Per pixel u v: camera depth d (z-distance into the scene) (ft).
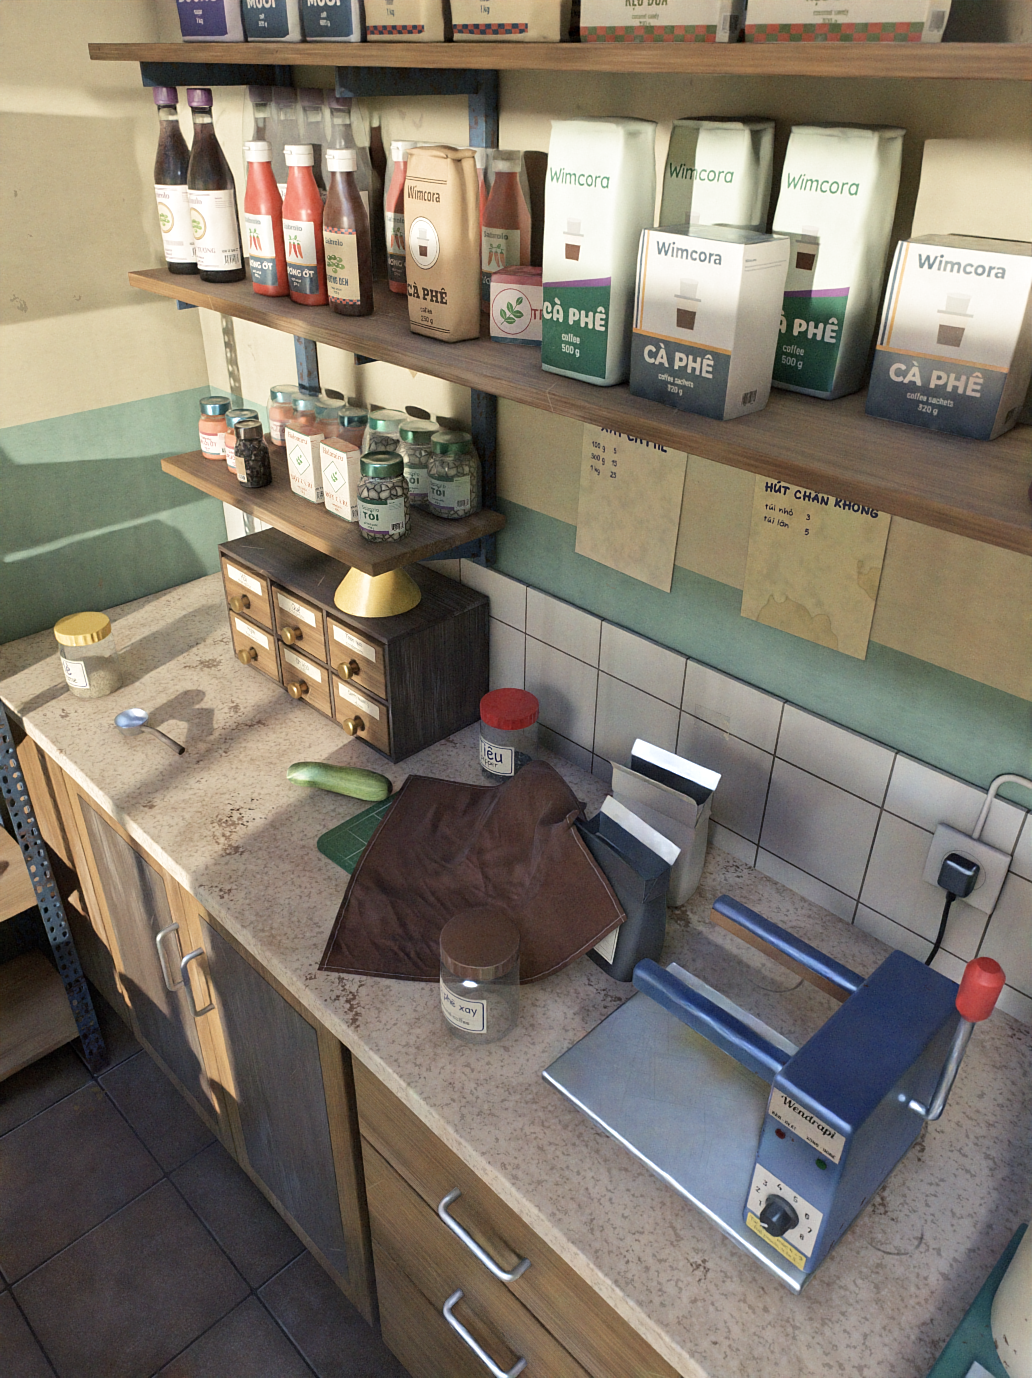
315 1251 5.515
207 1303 5.722
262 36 3.930
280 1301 5.740
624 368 3.347
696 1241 3.177
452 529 4.754
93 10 5.380
